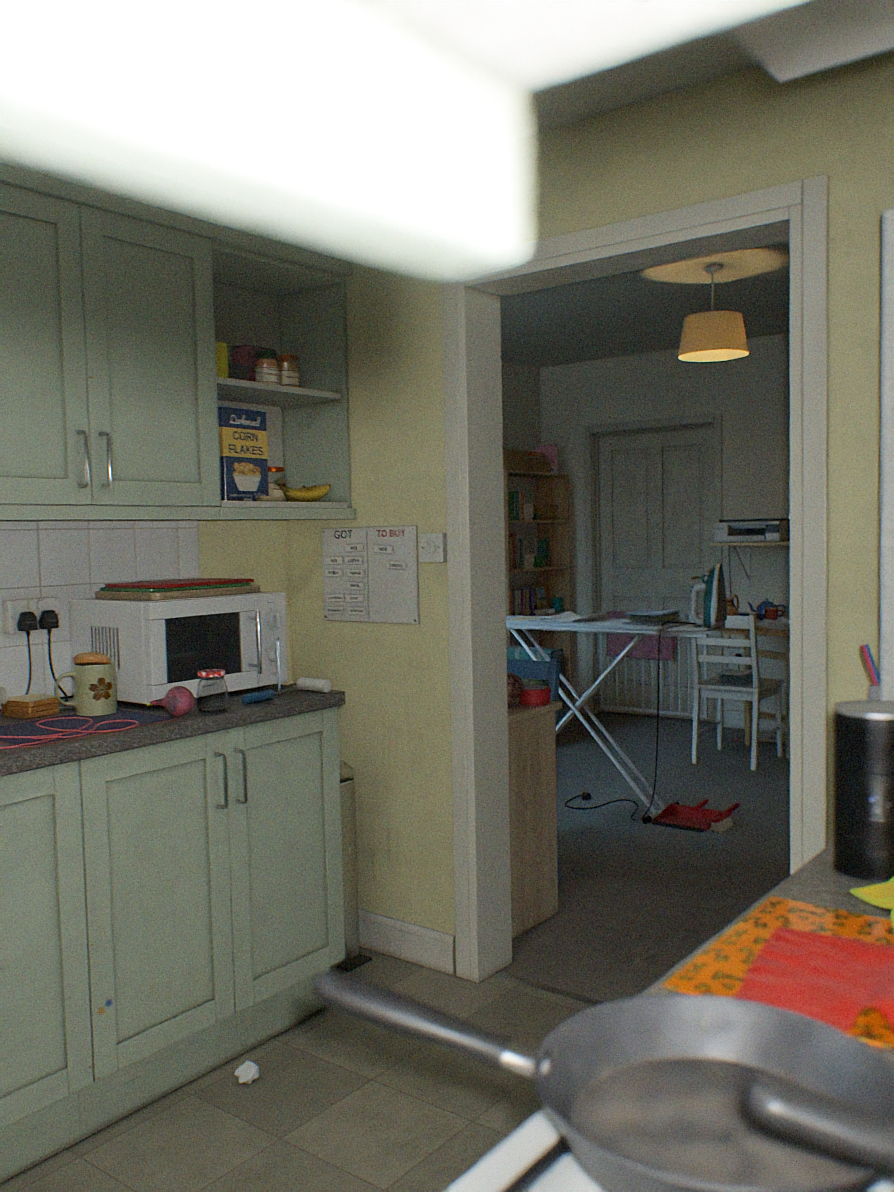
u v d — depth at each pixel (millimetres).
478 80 197
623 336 6454
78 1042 2203
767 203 2372
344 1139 2269
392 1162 2182
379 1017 731
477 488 2986
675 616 4722
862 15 667
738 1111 700
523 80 207
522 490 7411
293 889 2710
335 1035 2744
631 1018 780
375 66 173
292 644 3461
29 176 2338
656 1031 780
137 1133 2310
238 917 2551
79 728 2291
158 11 139
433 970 3139
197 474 2756
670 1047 775
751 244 2549
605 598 7485
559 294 5275
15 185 2324
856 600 2320
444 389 2980
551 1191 693
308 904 2755
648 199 2569
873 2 651
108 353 2533
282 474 3405
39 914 2134
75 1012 2196
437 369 3010
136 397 2600
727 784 5340
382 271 3116
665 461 7139
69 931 2181
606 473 7415
